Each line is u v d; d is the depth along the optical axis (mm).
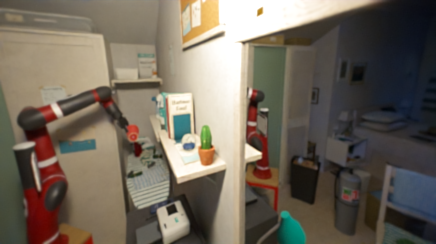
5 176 1492
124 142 2353
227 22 602
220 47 665
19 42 1376
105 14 1732
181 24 1061
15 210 1555
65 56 1498
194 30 865
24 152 1013
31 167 1041
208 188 940
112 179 1804
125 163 2402
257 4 458
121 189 1847
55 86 1502
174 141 942
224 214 779
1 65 1353
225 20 607
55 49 1466
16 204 1551
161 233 922
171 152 817
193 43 886
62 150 1593
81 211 1739
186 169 674
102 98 1276
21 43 1381
